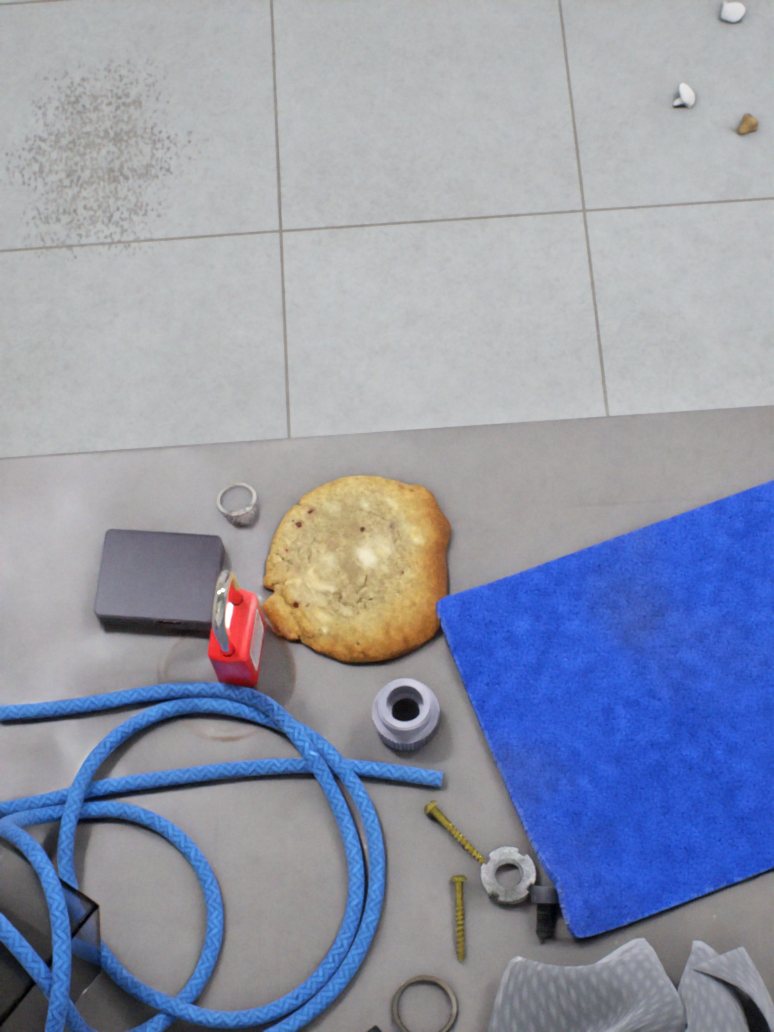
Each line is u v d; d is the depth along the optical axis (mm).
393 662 921
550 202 2002
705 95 2049
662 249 1977
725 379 1916
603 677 911
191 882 882
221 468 963
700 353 1929
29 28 2107
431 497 946
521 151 2028
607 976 811
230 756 905
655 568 932
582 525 946
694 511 943
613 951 865
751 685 907
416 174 2020
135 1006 861
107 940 872
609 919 864
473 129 2040
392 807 893
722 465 957
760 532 938
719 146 2024
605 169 2016
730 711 903
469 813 891
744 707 903
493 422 1905
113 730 902
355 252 1985
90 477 963
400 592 921
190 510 955
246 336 1950
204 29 2100
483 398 1915
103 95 2069
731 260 1969
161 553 931
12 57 2093
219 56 2085
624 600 926
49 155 2041
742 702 904
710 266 1967
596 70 2065
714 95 2049
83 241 1999
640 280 1963
